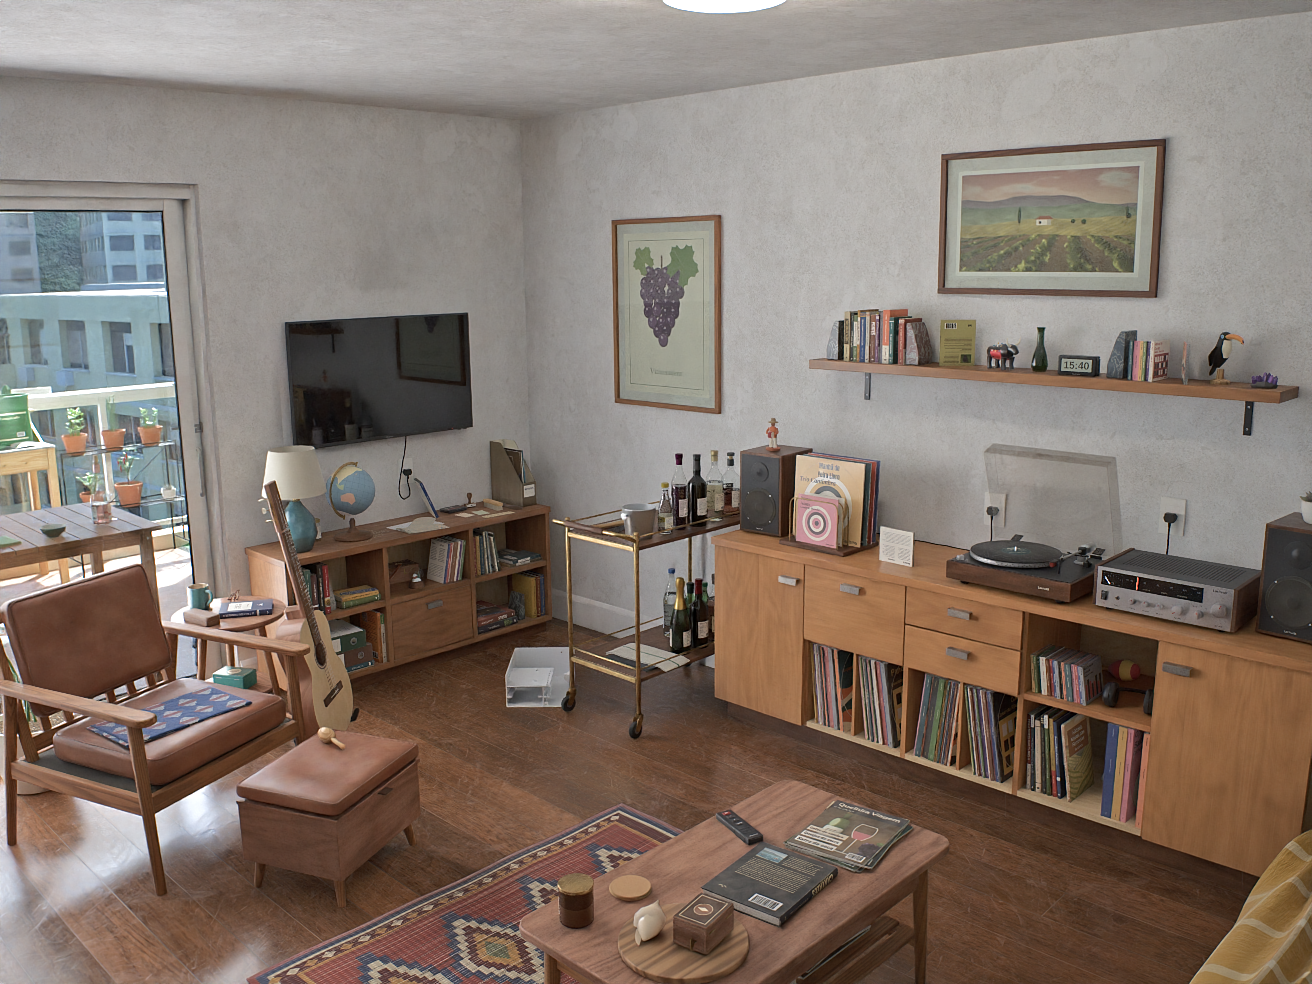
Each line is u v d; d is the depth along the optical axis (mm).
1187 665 3228
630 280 5241
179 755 3388
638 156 5100
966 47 3784
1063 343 3838
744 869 2636
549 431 5824
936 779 3989
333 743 3567
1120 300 3677
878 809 3844
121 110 4257
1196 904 3215
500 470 5700
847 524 4197
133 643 3869
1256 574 3322
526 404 5904
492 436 5770
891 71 4140
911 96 4099
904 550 4001
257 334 4785
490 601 5863
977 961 2982
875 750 4160
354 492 4885
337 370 5003
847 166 4337
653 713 4704
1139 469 3717
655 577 5431
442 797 3971
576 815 3833
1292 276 3299
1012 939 3077
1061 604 3528
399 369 5235
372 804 3363
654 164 5039
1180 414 3595
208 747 3493
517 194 5683
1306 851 2596
